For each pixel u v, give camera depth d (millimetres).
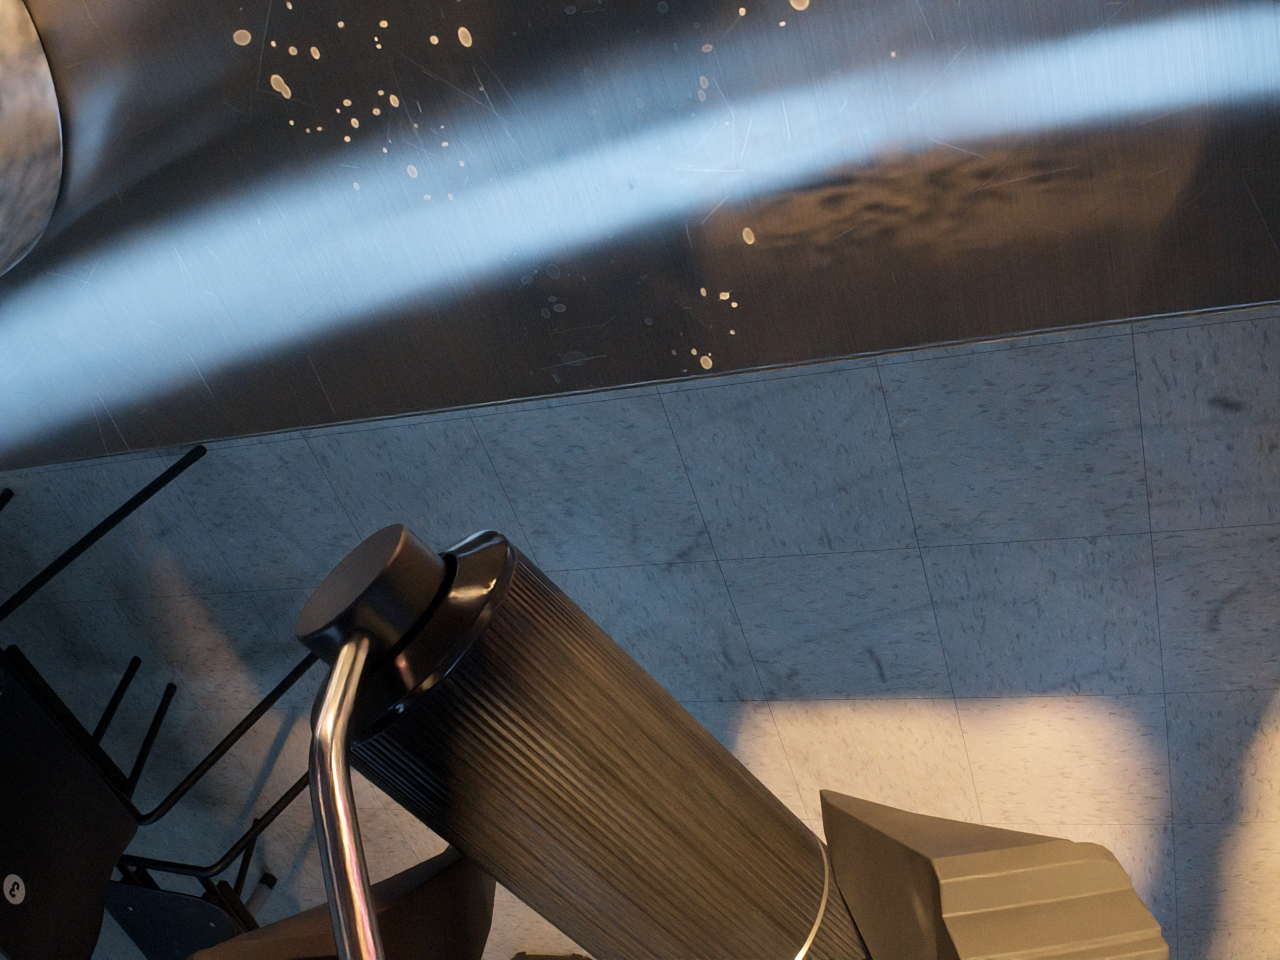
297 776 2433
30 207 457
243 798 2549
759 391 1551
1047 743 1805
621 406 1627
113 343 525
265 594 2092
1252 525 1477
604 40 383
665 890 217
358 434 1793
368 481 1849
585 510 1765
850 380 1505
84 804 1643
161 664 2317
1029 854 171
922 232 394
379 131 425
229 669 2263
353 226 453
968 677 1765
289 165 444
